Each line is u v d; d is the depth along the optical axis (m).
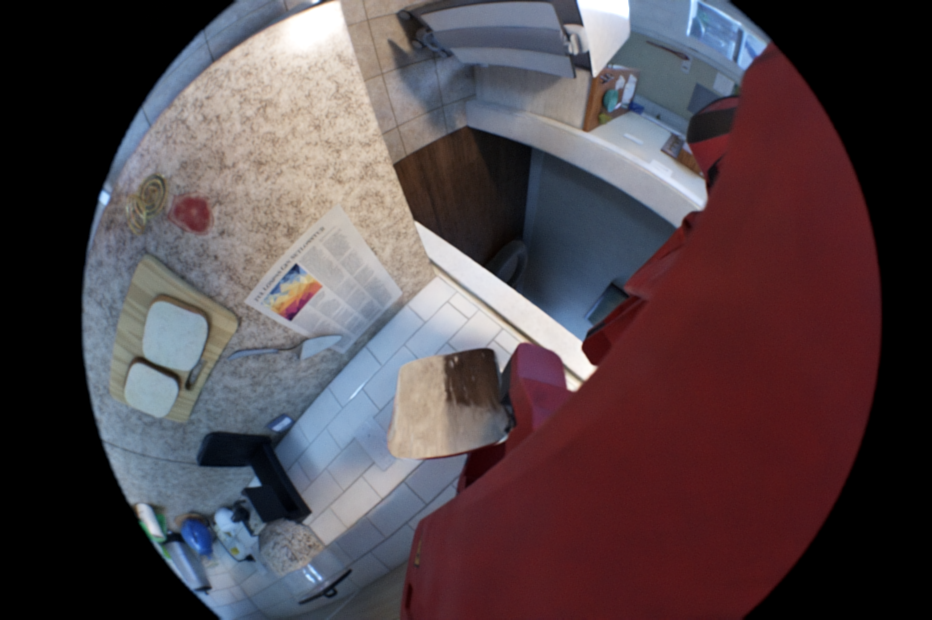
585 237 2.508
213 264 0.179
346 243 0.357
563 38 0.357
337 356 0.510
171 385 0.139
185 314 0.147
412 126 1.075
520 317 0.569
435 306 0.603
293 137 0.180
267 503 0.268
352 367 0.551
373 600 0.195
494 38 0.466
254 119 0.123
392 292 0.539
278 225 0.240
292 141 0.183
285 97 0.133
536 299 4.482
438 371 0.125
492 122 1.197
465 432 0.072
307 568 0.305
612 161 0.918
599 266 2.674
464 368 0.124
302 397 0.475
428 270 0.597
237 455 0.327
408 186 1.376
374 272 0.454
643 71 1.188
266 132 0.147
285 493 0.348
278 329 0.331
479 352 0.144
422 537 0.071
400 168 1.234
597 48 0.418
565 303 3.846
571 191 2.165
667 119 1.412
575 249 2.775
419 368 0.133
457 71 0.949
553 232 2.836
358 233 0.365
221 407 0.267
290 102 0.143
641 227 1.860
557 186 2.241
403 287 0.561
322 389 0.527
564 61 0.470
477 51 0.590
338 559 0.338
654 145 0.956
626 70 0.739
